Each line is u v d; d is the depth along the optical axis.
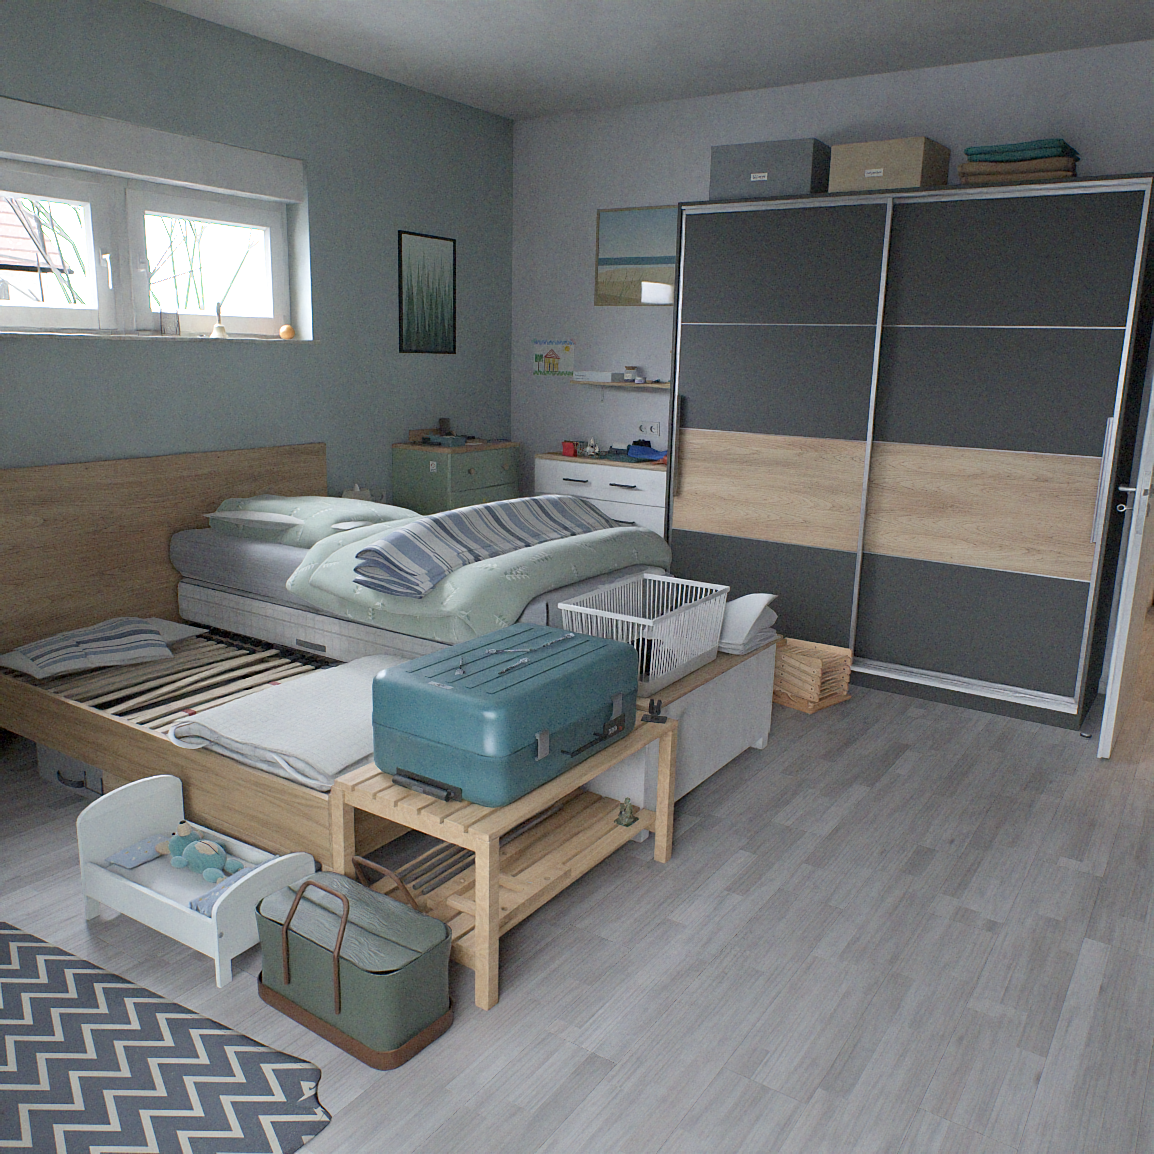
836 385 4.503
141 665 3.833
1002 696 4.322
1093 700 4.562
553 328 6.038
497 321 6.084
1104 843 3.235
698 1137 1.985
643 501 5.357
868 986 2.473
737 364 4.749
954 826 3.326
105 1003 2.334
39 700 3.339
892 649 4.608
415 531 3.492
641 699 3.107
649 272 5.611
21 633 3.893
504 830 2.294
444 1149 1.940
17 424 3.807
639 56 4.585
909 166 4.285
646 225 5.572
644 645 3.353
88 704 3.434
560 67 4.798
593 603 3.534
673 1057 2.208
